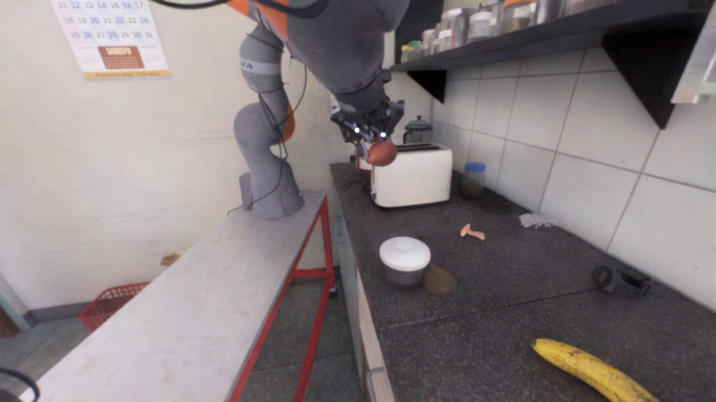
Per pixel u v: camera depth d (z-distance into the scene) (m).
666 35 0.409
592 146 0.615
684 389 0.338
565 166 0.687
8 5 0.964
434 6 1.175
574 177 0.666
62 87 1.089
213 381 0.461
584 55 0.612
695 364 0.366
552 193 0.734
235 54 1.152
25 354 1.309
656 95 0.451
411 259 0.480
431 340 0.416
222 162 1.327
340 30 0.227
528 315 0.453
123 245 1.407
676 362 0.370
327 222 1.347
